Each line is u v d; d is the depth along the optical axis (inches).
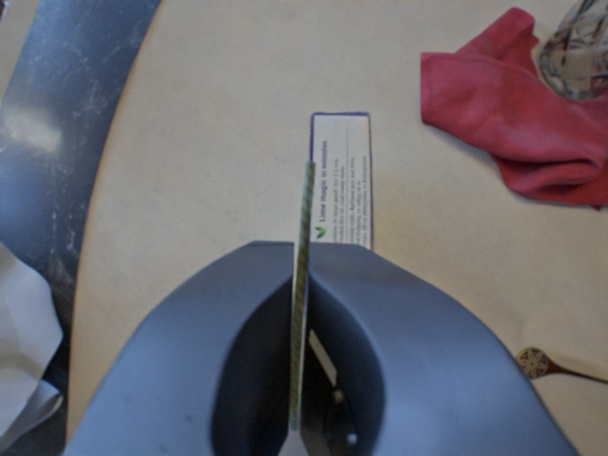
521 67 7.68
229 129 8.73
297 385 4.29
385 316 2.19
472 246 7.78
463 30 8.80
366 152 5.39
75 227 8.61
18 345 6.58
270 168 8.47
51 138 9.24
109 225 8.58
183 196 8.53
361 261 3.18
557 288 7.39
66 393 7.84
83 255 8.51
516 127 7.38
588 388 6.87
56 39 10.05
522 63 7.86
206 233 8.32
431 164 8.19
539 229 7.69
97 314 8.20
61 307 8.26
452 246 7.83
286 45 9.06
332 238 5.23
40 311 7.39
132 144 8.92
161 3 9.86
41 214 8.80
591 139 7.13
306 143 8.51
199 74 9.12
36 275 8.00
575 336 7.12
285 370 3.25
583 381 6.91
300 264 3.88
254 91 8.87
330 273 2.87
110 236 8.52
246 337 2.17
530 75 7.67
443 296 2.47
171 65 9.27
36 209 8.85
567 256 7.50
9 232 8.83
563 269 7.45
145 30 9.61
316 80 8.79
